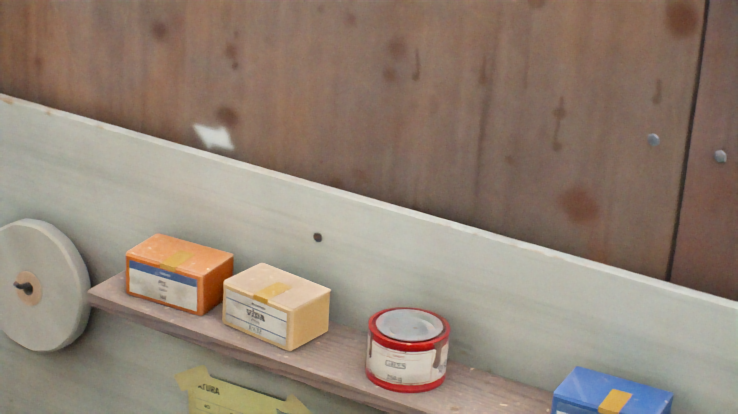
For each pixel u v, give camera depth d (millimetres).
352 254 1427
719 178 1231
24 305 1644
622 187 1281
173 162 1508
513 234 1353
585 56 1260
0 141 1631
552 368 1350
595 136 1279
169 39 1489
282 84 1434
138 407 1650
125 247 1581
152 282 1469
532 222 1339
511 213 1347
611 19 1237
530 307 1341
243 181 1468
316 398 1508
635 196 1277
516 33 1287
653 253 1285
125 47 1523
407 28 1342
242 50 1446
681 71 1218
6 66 1622
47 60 1586
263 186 1457
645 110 1247
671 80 1226
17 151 1622
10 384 1755
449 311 1389
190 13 1465
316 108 1422
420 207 1397
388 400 1336
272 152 1467
